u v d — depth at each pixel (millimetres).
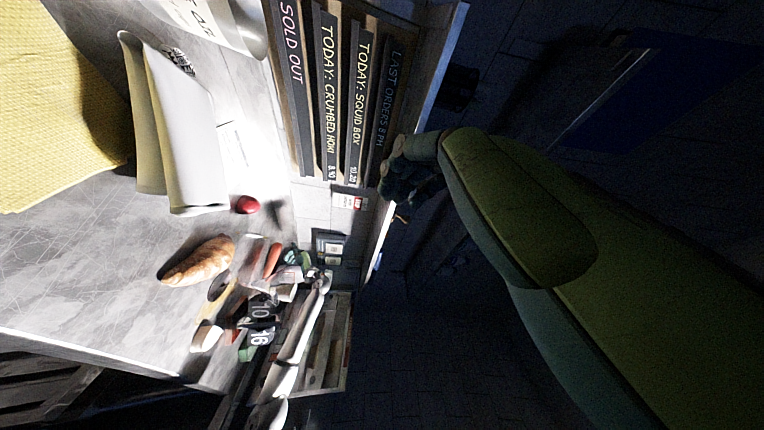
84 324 319
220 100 465
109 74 298
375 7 434
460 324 1921
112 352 362
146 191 313
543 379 1707
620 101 475
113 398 732
